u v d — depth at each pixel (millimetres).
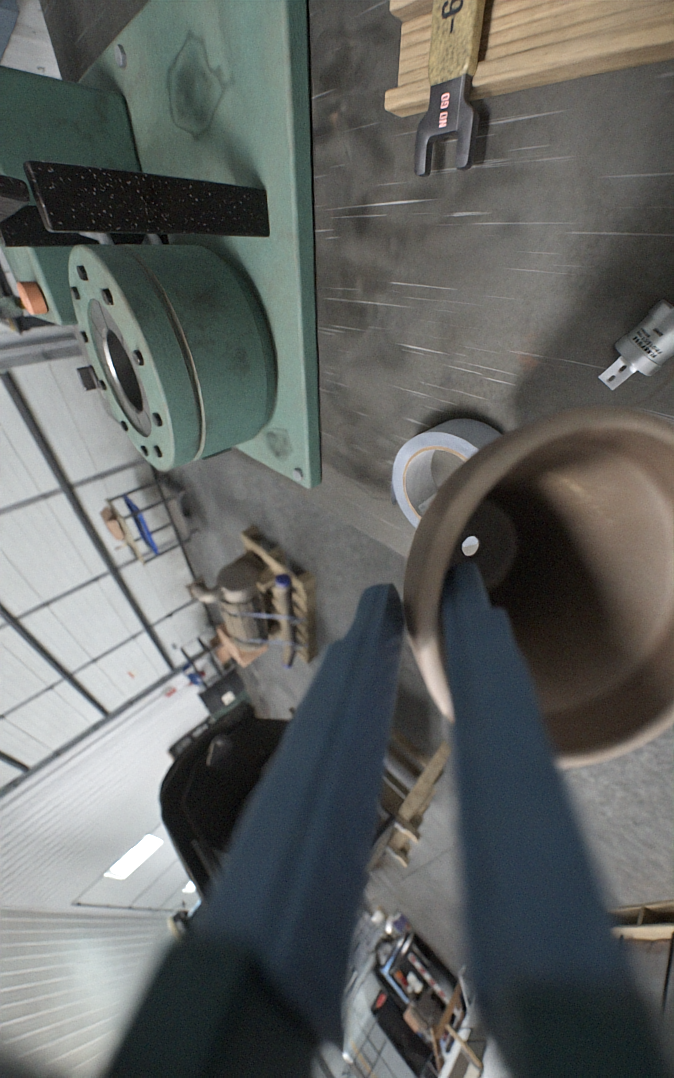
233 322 352
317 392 417
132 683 5698
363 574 2124
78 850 6589
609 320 206
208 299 335
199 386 347
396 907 8623
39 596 4023
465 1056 4330
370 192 267
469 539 310
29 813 5309
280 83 246
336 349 371
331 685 73
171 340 314
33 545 3733
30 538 3681
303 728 64
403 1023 7551
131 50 330
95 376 585
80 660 4786
